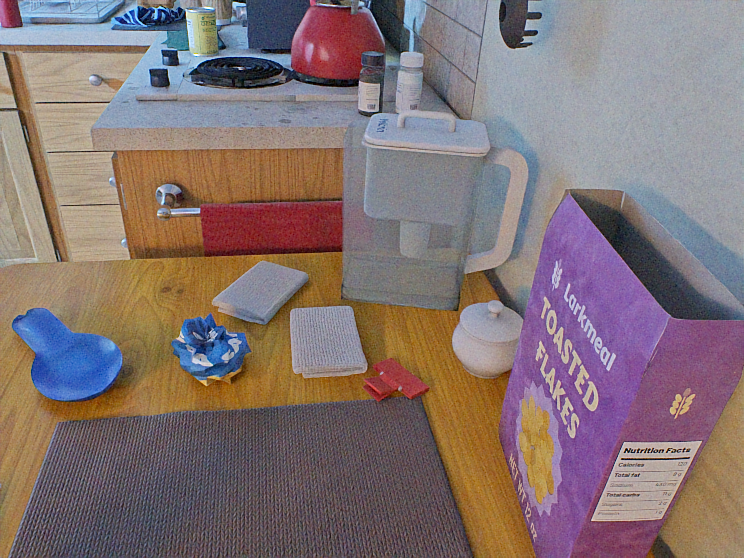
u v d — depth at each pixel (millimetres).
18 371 690
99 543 511
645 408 367
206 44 1382
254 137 993
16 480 563
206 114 1028
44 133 1742
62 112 1718
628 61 582
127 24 1679
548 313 502
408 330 797
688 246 510
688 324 338
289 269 882
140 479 570
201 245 1091
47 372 682
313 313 792
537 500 520
